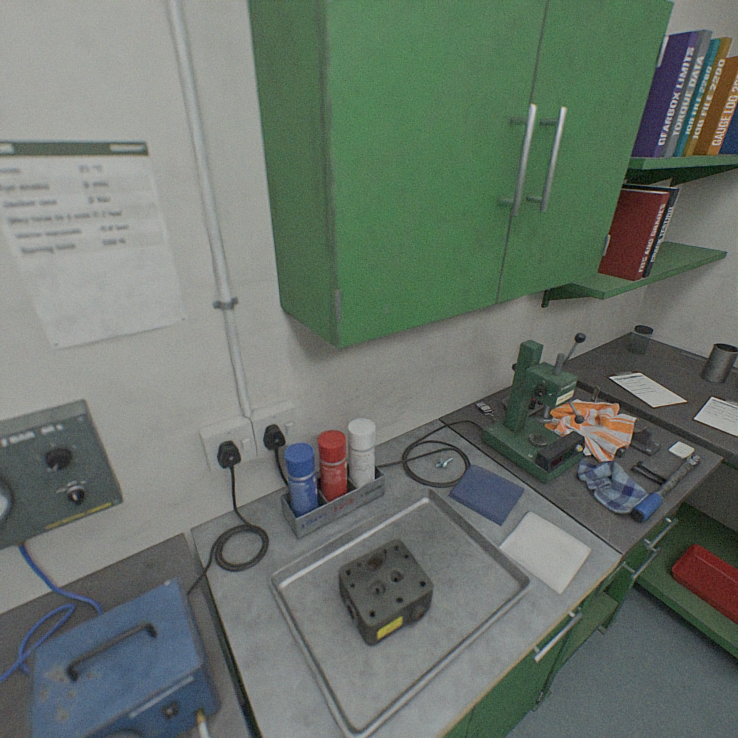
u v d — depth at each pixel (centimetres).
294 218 68.5
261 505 102.9
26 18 50.3
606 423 127.3
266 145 69.9
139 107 59.8
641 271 124.6
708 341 174.1
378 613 72.6
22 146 54.4
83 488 72.8
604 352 179.4
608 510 102.5
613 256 127.2
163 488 88.2
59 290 63.1
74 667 55.1
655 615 168.1
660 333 188.6
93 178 59.9
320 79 51.5
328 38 48.3
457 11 56.0
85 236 62.2
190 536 97.8
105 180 60.7
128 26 55.6
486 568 88.0
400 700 64.5
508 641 75.4
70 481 71.5
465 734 92.0
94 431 70.6
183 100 62.4
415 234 67.8
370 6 49.4
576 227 93.6
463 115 63.5
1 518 65.0
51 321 64.2
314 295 70.3
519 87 67.5
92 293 65.7
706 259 150.3
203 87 63.1
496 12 59.4
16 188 55.7
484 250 79.1
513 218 80.0
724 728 135.9
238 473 98.1
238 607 80.5
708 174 150.7
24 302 61.6
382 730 63.9
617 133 87.7
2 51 50.3
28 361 64.9
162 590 67.6
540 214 84.2
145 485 85.5
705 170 151.1
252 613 79.5
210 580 85.3
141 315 71.2
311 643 74.6
